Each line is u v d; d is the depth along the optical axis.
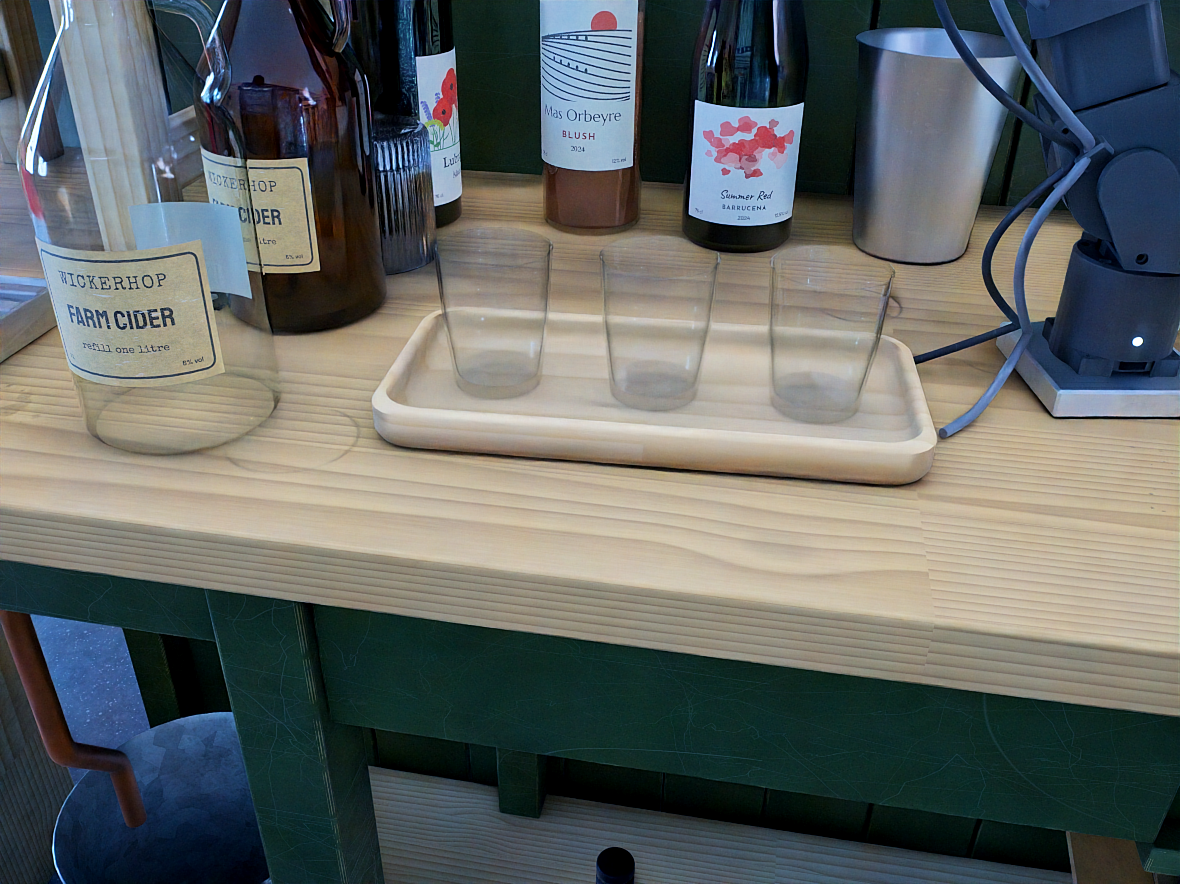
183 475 0.490
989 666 0.412
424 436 0.504
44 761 1.309
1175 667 0.396
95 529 0.465
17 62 0.884
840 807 1.233
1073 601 0.416
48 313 0.622
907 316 0.656
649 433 0.487
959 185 0.699
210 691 1.338
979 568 0.434
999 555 0.442
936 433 0.530
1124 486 0.489
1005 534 0.455
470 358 0.581
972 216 0.725
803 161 0.869
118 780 0.857
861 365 0.578
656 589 0.424
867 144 0.712
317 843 0.591
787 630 0.421
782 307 0.666
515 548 0.443
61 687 1.633
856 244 0.759
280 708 0.539
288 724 0.544
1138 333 0.535
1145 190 0.489
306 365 0.590
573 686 0.507
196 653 1.307
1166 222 0.494
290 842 0.595
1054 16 0.467
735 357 0.585
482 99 0.893
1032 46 0.804
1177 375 0.553
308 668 0.522
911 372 0.540
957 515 0.467
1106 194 0.493
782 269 0.723
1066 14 0.466
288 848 0.599
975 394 0.567
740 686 0.487
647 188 0.880
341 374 0.580
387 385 0.522
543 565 0.433
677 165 0.890
